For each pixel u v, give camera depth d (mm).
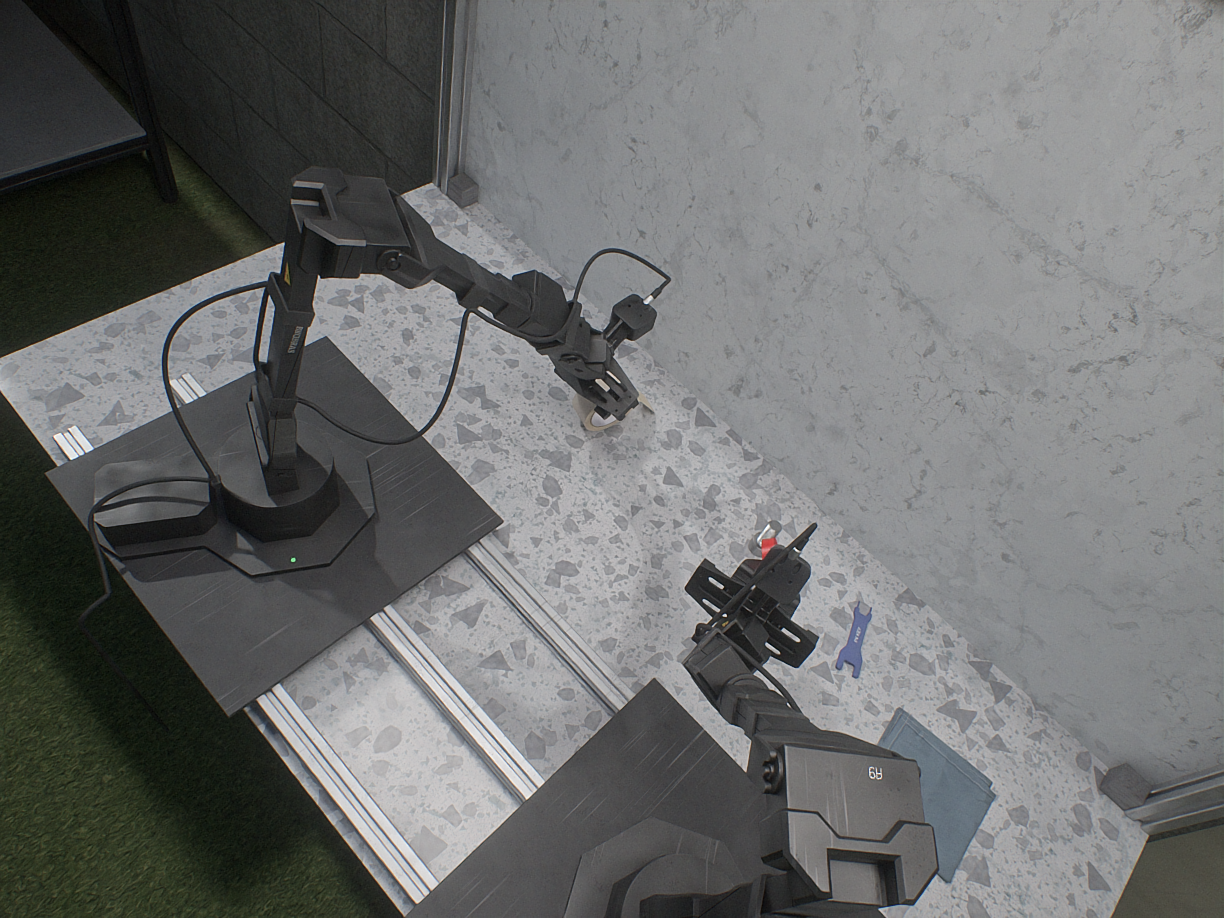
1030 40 711
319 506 945
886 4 780
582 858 840
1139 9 646
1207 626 880
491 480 1117
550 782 883
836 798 485
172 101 2205
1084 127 717
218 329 1153
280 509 904
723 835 892
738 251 1069
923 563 1127
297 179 673
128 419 1046
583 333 948
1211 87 640
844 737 557
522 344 1263
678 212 1107
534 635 1009
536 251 1376
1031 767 1060
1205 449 787
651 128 1063
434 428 1143
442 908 796
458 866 819
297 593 935
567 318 922
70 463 959
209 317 1161
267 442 836
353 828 839
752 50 904
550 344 920
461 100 1283
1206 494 808
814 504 1218
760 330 1114
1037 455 918
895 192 874
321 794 860
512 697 961
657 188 1111
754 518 1179
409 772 891
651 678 1012
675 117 1027
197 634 885
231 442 929
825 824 471
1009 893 963
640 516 1138
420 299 1267
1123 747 1048
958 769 1031
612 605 1055
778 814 476
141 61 1908
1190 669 921
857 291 973
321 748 856
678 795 905
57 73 2077
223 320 1164
